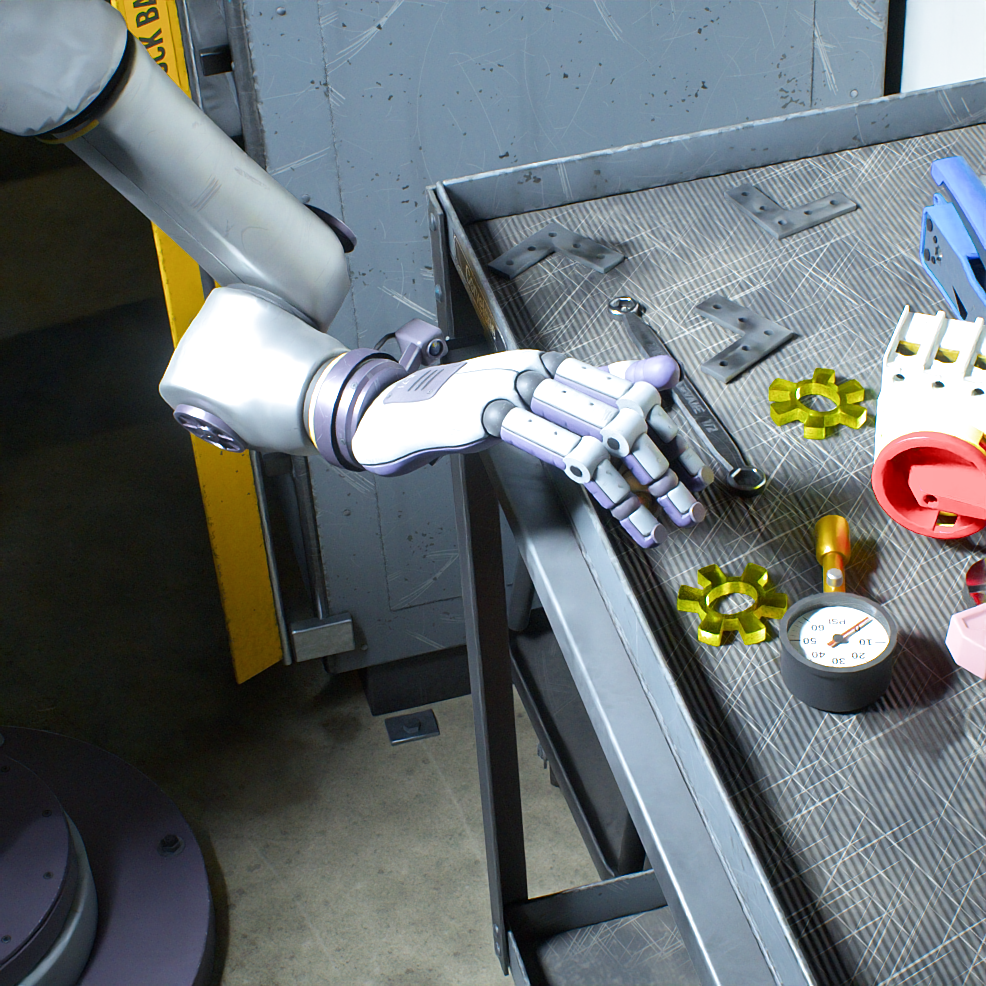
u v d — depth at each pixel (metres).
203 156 1.179
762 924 1.004
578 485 1.203
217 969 2.095
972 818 1.056
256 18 1.803
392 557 2.188
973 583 1.145
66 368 2.821
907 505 1.190
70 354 2.843
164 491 2.628
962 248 1.332
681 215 1.453
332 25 1.823
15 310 2.923
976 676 1.126
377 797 2.247
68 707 2.367
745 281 1.394
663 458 1.120
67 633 2.453
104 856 2.146
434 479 2.142
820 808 1.065
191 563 2.529
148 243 3.025
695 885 1.049
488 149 1.933
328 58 1.840
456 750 2.290
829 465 1.256
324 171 1.905
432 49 1.860
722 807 1.032
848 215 1.443
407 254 1.977
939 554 1.195
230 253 1.222
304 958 2.100
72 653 2.429
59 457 2.687
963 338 1.193
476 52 1.872
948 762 1.083
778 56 1.952
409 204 1.946
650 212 1.458
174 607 2.475
